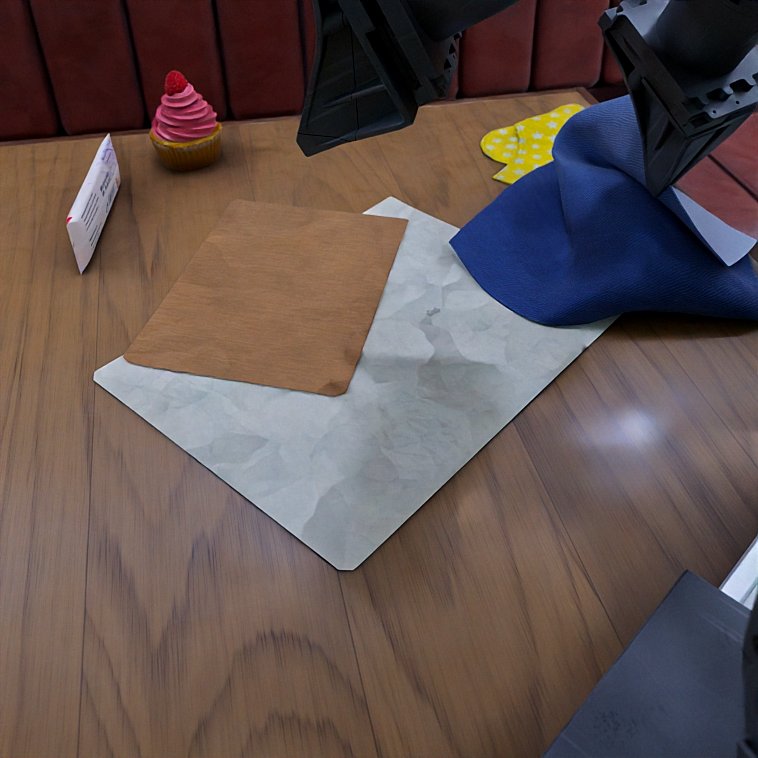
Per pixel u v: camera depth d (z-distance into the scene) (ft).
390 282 2.029
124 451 1.613
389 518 1.485
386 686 1.259
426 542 1.456
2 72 3.993
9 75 4.007
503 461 1.599
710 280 1.861
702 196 4.192
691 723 1.102
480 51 4.463
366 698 1.244
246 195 2.343
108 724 1.214
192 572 1.408
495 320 1.919
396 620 1.342
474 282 2.031
